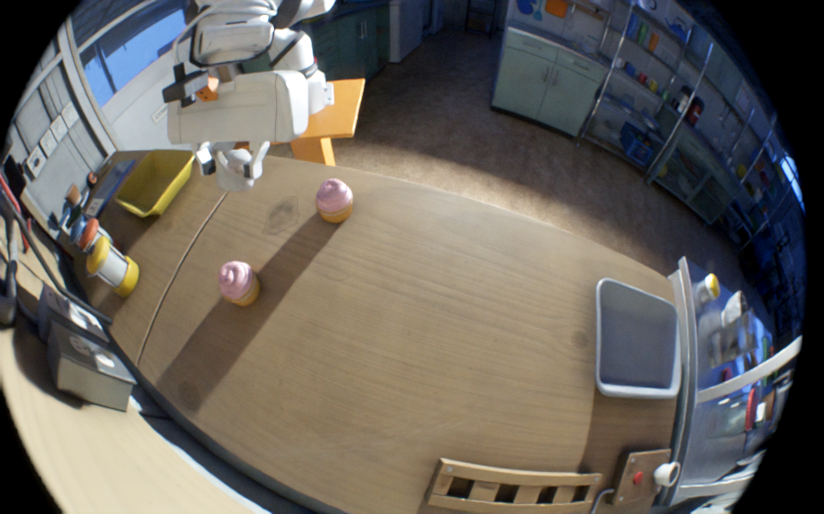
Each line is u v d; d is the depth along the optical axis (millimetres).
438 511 247
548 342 351
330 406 315
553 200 1647
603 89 1412
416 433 301
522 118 2095
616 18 974
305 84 230
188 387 310
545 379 326
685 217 1707
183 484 126
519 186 1692
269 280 396
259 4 150
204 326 358
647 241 1520
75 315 147
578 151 1959
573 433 284
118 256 336
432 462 282
